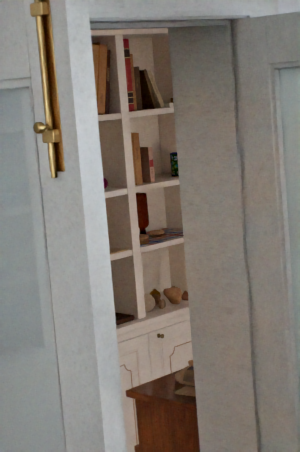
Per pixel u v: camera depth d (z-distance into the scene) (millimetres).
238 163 2512
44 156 1404
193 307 2705
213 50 2524
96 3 2082
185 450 2938
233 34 2473
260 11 2464
